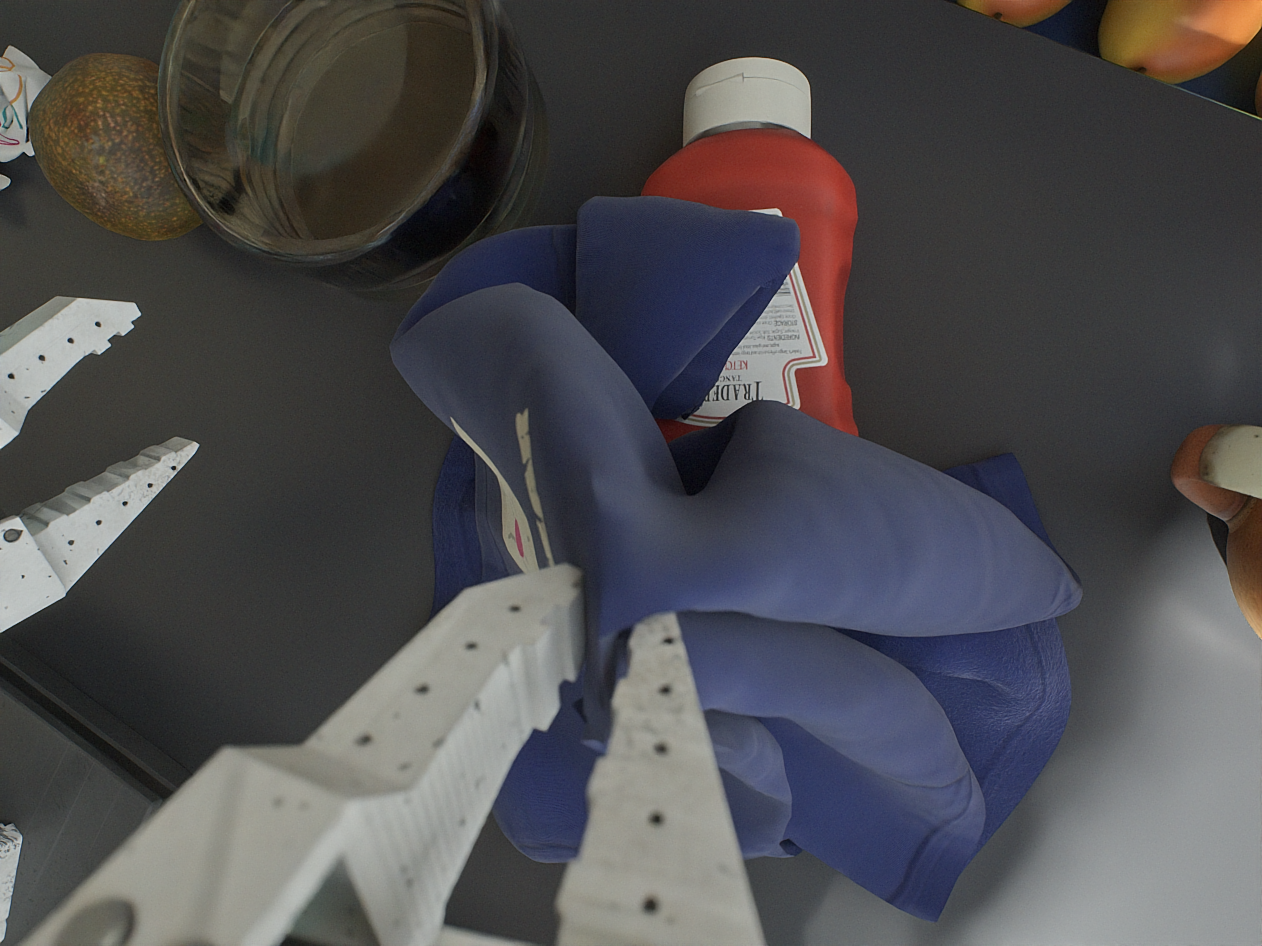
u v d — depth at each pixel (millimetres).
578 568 131
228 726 373
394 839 88
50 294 402
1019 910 297
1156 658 289
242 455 375
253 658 371
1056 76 302
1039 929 295
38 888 338
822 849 301
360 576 360
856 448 203
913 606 186
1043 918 295
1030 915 296
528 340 185
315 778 82
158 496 385
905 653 286
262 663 370
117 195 321
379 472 360
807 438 194
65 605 395
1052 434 299
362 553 360
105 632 389
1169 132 293
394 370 359
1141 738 290
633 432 192
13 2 413
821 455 182
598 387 171
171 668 381
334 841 77
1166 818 287
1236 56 487
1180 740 287
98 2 401
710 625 158
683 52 334
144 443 388
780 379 270
